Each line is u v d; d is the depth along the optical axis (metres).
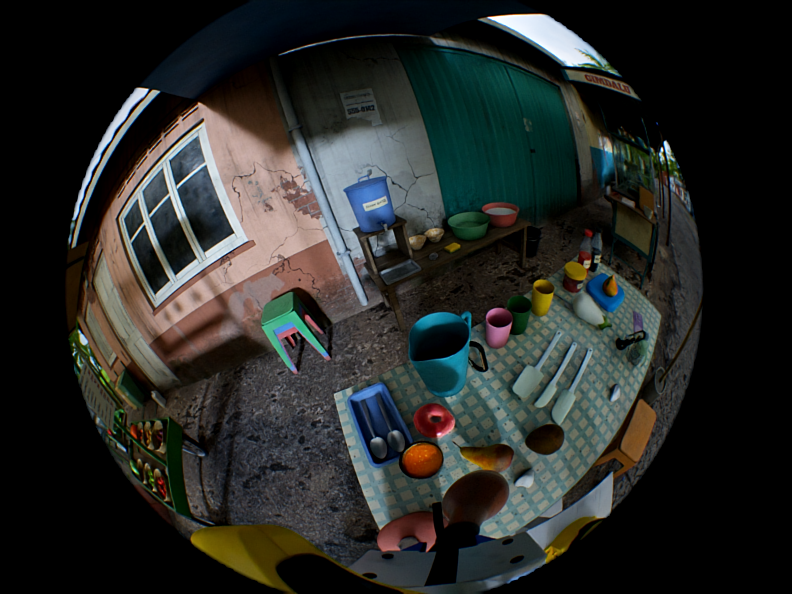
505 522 0.171
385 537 0.172
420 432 0.425
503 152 1.744
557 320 0.542
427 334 0.506
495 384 0.476
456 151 1.628
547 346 0.494
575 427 0.281
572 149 1.966
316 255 1.642
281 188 1.317
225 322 1.615
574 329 0.489
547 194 2.208
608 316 0.446
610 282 0.456
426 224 1.820
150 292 1.213
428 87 1.254
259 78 0.780
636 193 0.709
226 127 0.915
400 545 0.135
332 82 1.010
